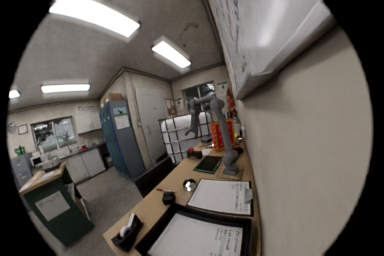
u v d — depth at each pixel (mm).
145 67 2004
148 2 518
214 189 467
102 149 2754
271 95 180
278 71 117
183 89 3298
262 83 203
